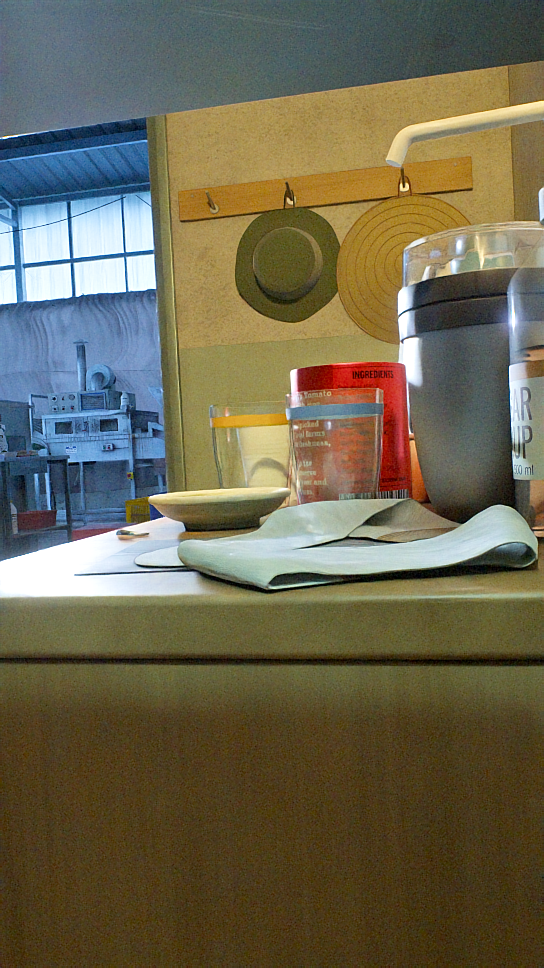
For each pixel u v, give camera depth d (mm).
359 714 279
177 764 293
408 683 275
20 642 300
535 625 262
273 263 1993
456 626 267
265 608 280
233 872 291
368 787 279
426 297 454
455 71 162
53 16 134
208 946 294
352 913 283
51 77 156
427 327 455
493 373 439
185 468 2209
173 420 2179
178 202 2174
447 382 451
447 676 272
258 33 144
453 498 465
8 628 301
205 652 286
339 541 419
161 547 434
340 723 280
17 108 169
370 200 2064
